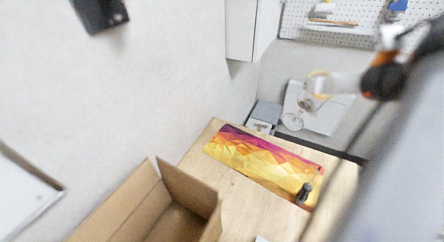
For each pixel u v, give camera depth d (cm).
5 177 26.1
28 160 28.8
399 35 26.2
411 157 13.1
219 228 47.5
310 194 60.4
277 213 56.8
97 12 30.1
